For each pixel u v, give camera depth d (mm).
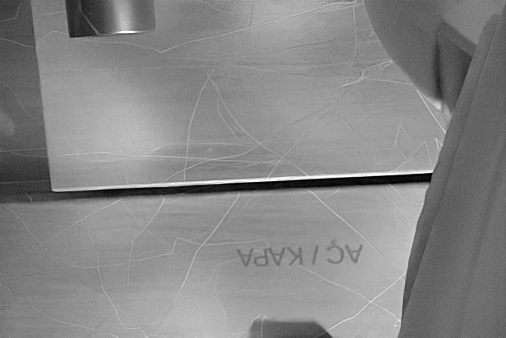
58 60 287
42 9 286
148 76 283
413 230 279
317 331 290
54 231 301
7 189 322
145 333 301
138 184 289
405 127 270
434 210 59
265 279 290
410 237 279
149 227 295
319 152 276
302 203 284
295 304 290
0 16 312
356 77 271
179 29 279
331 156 276
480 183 54
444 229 54
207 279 294
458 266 51
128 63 283
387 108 270
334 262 285
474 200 53
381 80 270
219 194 289
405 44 158
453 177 57
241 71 277
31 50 312
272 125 278
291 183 294
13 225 304
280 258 288
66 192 314
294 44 273
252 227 288
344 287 286
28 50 312
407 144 271
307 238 286
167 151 285
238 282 292
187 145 284
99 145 289
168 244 295
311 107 275
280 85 275
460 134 61
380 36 169
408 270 61
